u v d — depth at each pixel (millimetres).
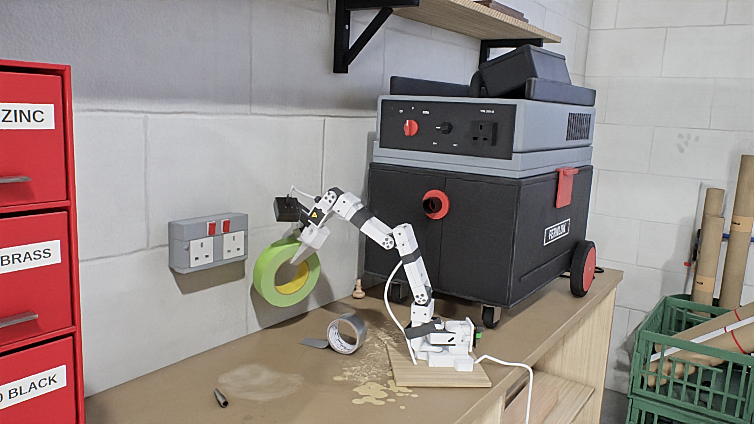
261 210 1175
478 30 1667
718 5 2528
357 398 950
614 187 2861
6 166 387
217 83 1040
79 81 838
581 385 1913
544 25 2330
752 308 1957
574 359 1936
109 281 921
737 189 2305
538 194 1236
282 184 1214
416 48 1569
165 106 960
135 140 924
